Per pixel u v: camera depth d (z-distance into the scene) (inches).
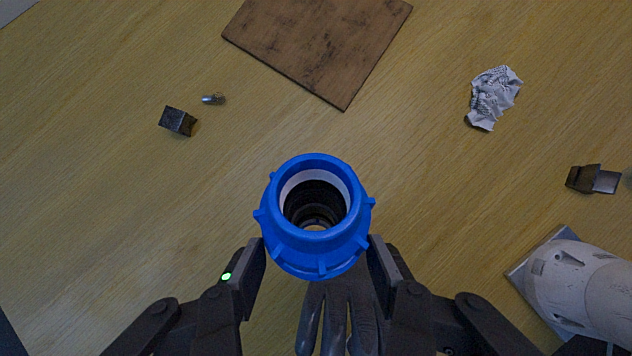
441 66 16.59
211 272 15.60
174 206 16.14
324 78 16.26
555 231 14.94
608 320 10.71
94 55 17.51
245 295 3.68
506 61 16.49
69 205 16.37
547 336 14.57
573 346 40.95
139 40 17.52
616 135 15.72
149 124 16.81
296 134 16.40
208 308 3.04
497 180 15.66
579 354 40.79
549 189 15.49
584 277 11.96
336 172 3.97
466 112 16.20
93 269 15.86
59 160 16.74
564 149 15.73
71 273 15.88
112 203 16.29
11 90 17.42
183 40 17.41
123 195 16.33
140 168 16.49
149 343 2.62
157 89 17.07
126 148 16.68
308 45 16.55
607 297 10.82
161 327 2.80
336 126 16.37
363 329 7.05
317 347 14.92
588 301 11.50
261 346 15.02
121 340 2.65
